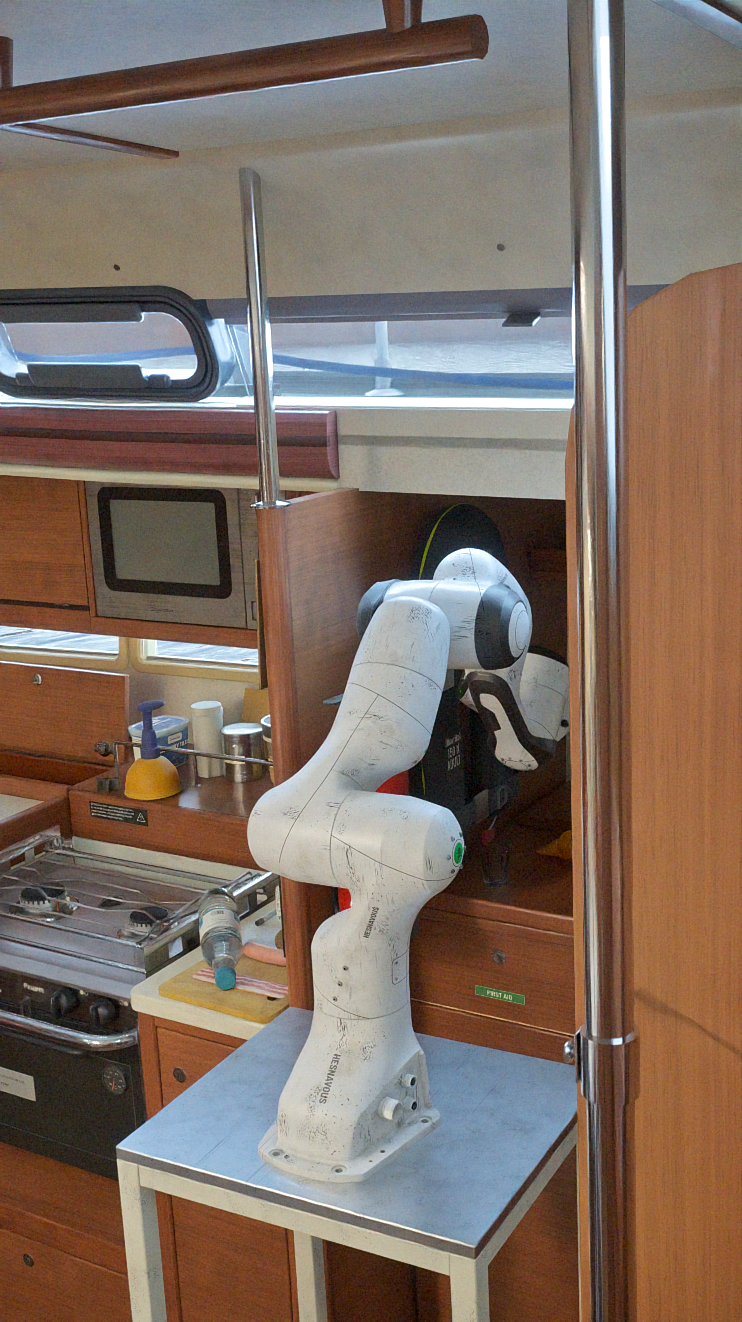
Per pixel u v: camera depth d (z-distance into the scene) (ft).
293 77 3.614
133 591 9.782
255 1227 7.434
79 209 6.859
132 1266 5.633
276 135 5.887
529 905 7.481
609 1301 3.289
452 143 5.691
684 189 5.534
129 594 9.799
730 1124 3.510
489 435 6.685
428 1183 5.202
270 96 5.087
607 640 2.950
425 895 5.281
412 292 6.483
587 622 2.959
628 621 2.966
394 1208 5.067
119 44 4.221
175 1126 5.650
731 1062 3.473
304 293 6.739
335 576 6.973
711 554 3.230
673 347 3.174
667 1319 3.721
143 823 9.606
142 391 7.518
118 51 4.317
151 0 3.711
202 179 6.377
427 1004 7.695
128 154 6.314
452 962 7.544
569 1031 7.269
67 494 9.887
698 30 4.207
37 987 8.190
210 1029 7.198
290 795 5.458
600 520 2.897
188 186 6.454
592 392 2.846
